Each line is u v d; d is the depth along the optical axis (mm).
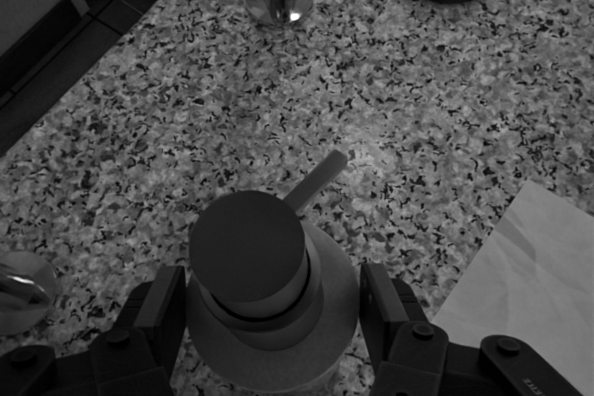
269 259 105
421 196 330
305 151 344
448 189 331
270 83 363
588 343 296
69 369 122
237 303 105
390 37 373
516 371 115
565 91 353
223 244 107
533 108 349
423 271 313
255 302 104
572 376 290
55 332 307
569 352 294
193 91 363
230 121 354
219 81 365
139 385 102
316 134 348
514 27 373
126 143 350
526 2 380
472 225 322
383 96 357
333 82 362
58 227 330
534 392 109
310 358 158
